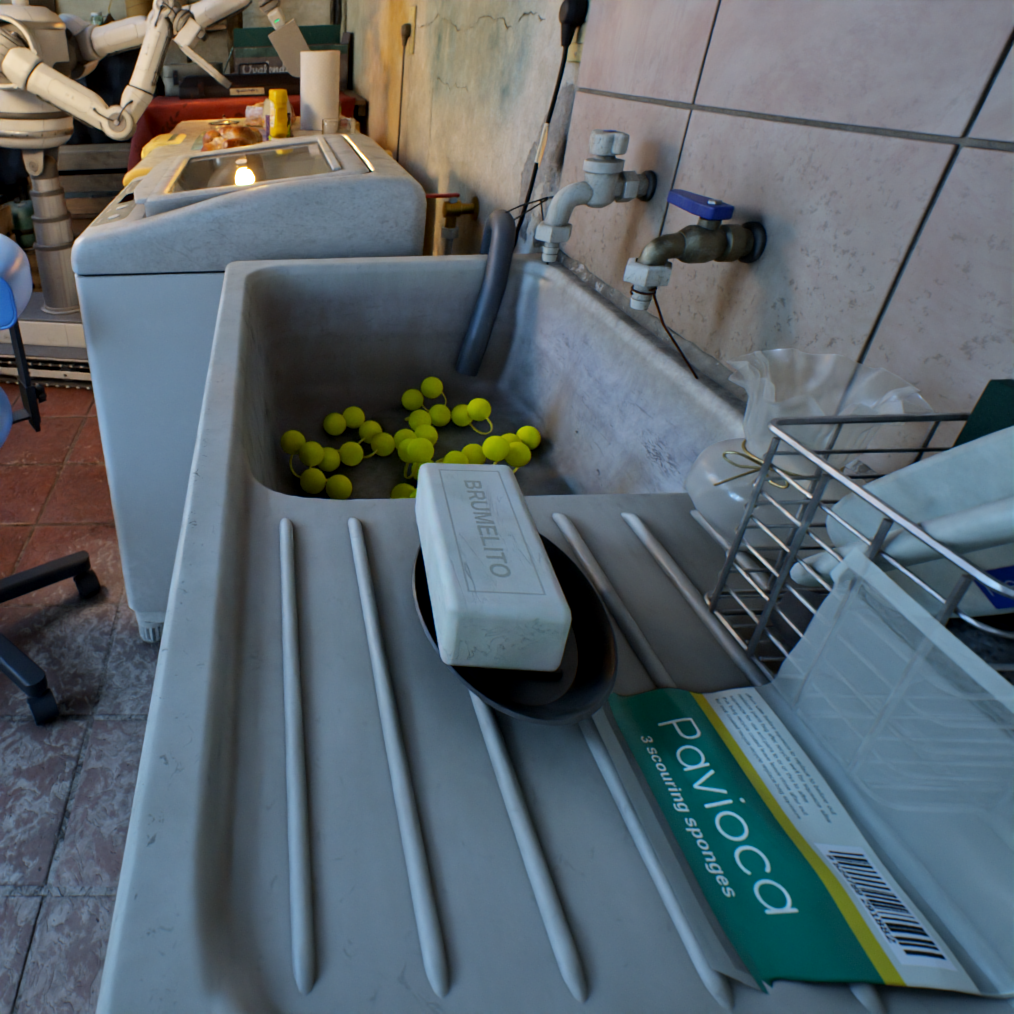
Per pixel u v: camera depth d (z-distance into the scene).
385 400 0.961
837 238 0.471
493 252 0.916
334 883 0.262
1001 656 0.299
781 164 0.520
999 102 0.373
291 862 0.267
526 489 0.766
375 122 2.539
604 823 0.279
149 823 0.273
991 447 0.261
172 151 1.854
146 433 1.193
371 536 0.448
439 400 0.957
